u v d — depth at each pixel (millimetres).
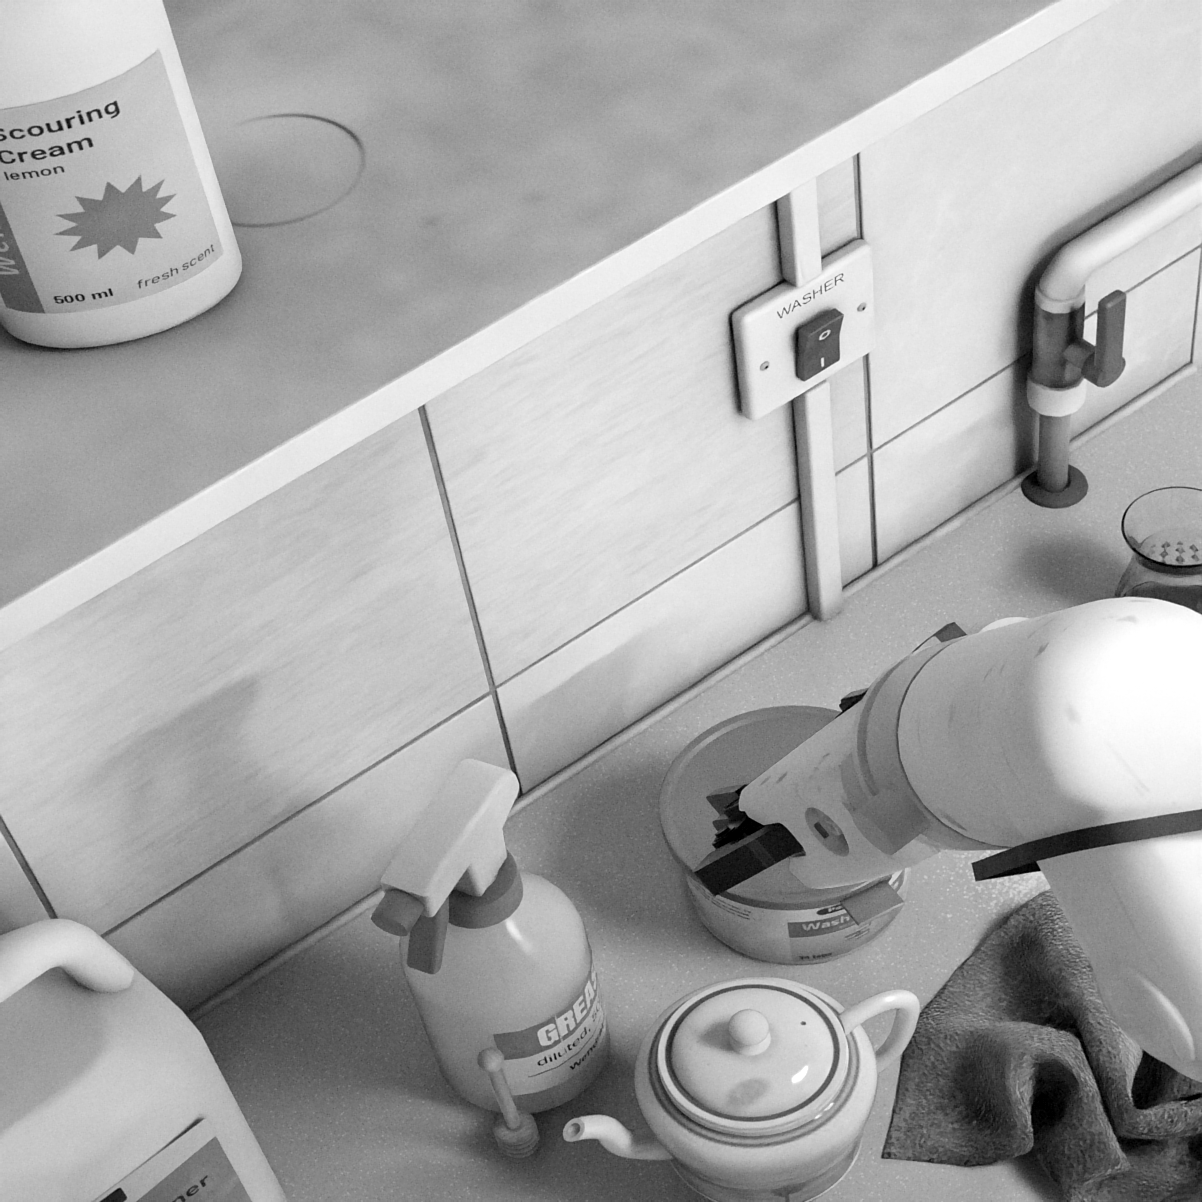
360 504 1224
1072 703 746
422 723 1371
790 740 1385
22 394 829
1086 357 1462
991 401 1517
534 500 1306
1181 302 1581
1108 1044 1282
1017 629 792
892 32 901
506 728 1424
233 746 1283
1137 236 1443
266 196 877
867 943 1393
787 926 1352
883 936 1400
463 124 891
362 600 1272
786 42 903
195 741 1261
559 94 896
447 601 1315
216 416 815
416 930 1201
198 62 926
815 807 899
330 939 1431
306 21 935
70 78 749
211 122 905
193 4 948
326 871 1403
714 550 1440
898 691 853
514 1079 1313
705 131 877
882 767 857
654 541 1396
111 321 827
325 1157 1347
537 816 1470
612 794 1475
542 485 1302
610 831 1459
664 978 1396
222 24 939
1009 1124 1300
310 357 827
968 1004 1366
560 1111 1352
